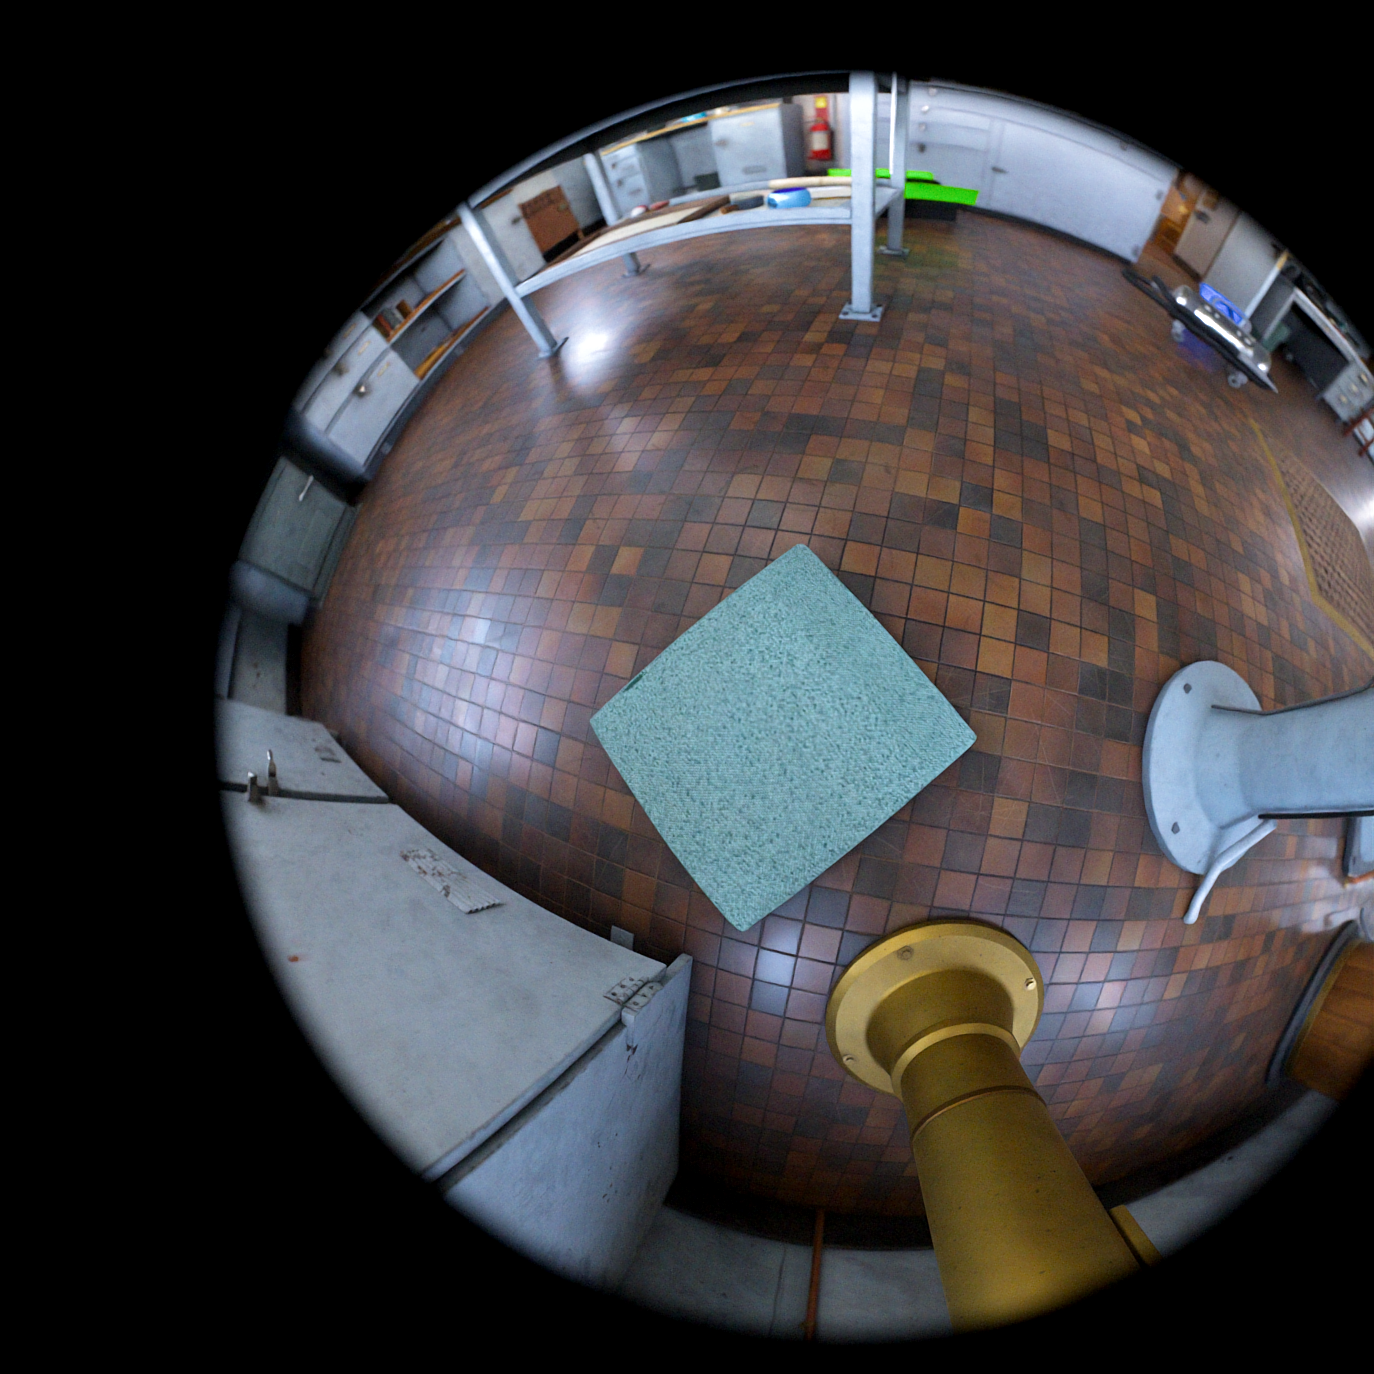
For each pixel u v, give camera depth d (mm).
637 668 584
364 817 343
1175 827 505
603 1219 135
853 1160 441
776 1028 496
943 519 616
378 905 213
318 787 282
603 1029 274
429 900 299
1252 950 478
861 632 563
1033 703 568
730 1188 417
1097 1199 96
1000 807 546
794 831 523
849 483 629
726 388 679
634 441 662
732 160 787
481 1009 200
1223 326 557
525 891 527
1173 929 503
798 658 559
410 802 549
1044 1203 104
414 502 692
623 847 542
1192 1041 452
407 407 773
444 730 573
